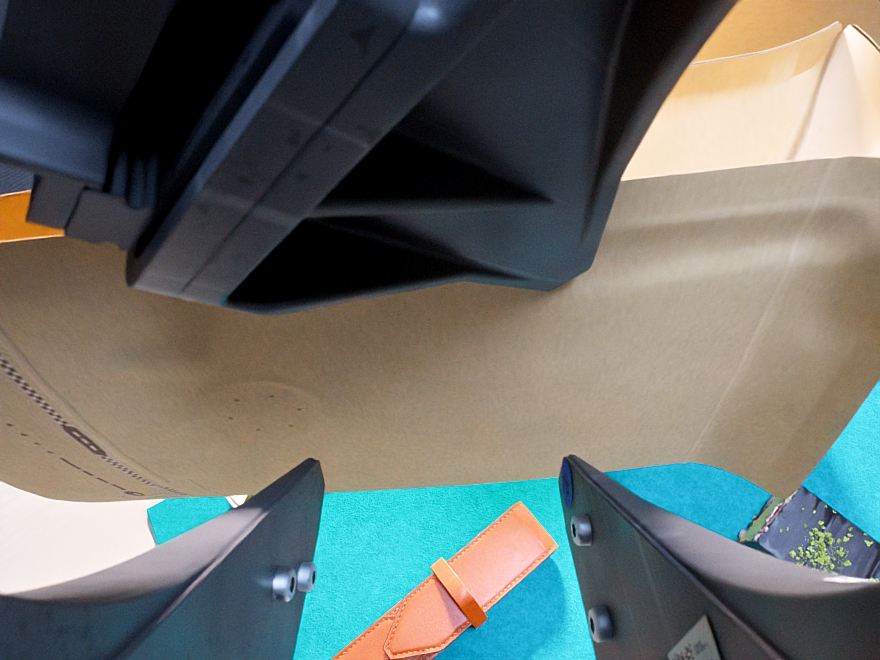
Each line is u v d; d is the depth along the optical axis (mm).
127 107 62
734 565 78
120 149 60
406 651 312
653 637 90
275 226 61
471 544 335
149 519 366
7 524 368
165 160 67
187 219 58
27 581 353
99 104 55
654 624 90
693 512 354
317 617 337
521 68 70
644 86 64
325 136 51
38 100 53
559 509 358
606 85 75
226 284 70
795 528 328
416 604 322
